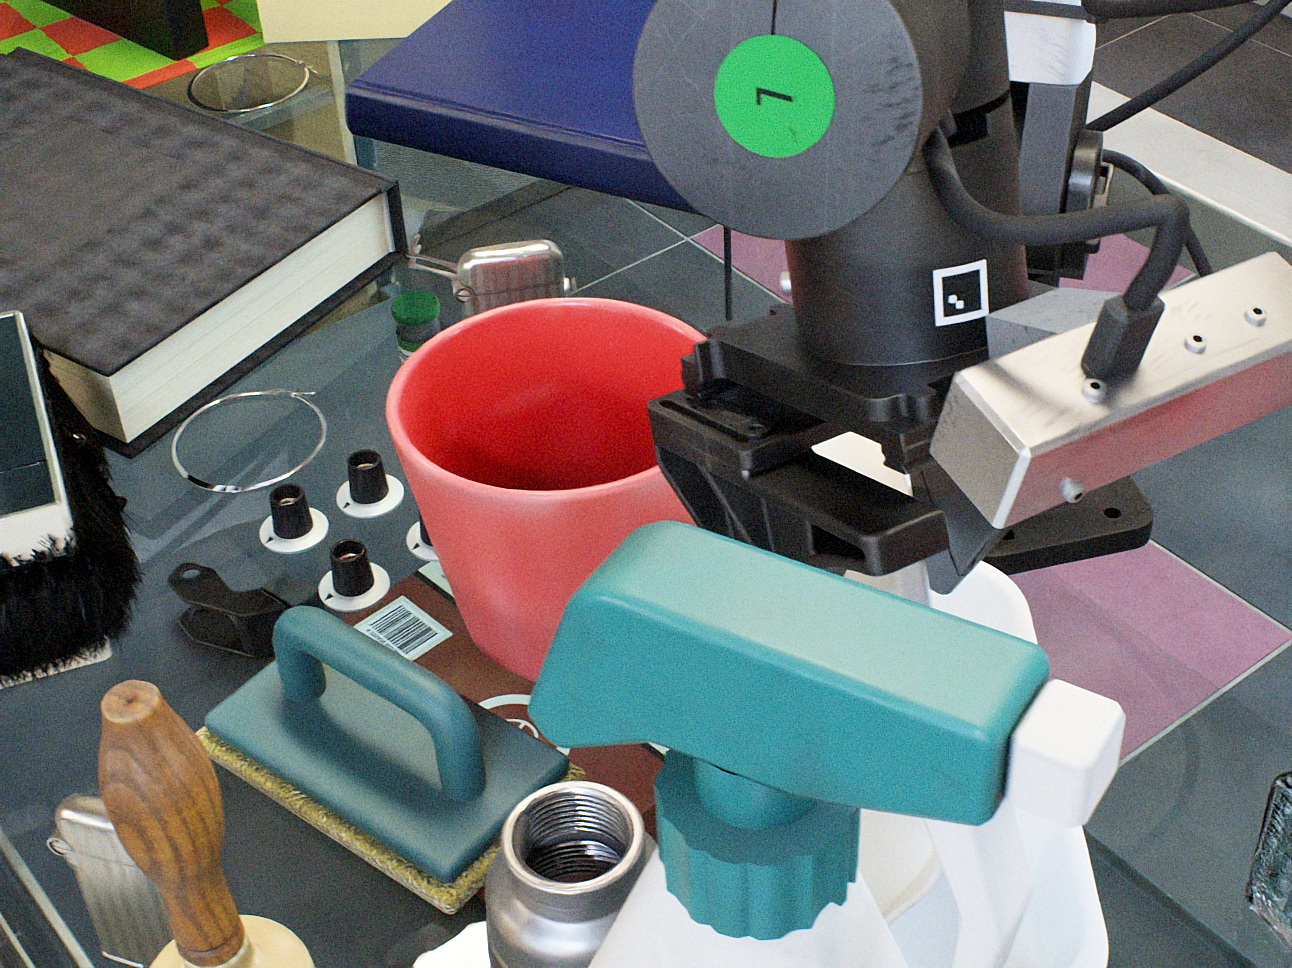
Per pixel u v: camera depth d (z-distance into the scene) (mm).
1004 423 377
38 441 736
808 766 302
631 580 308
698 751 315
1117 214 361
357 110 914
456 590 627
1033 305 426
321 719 612
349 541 674
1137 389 387
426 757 597
